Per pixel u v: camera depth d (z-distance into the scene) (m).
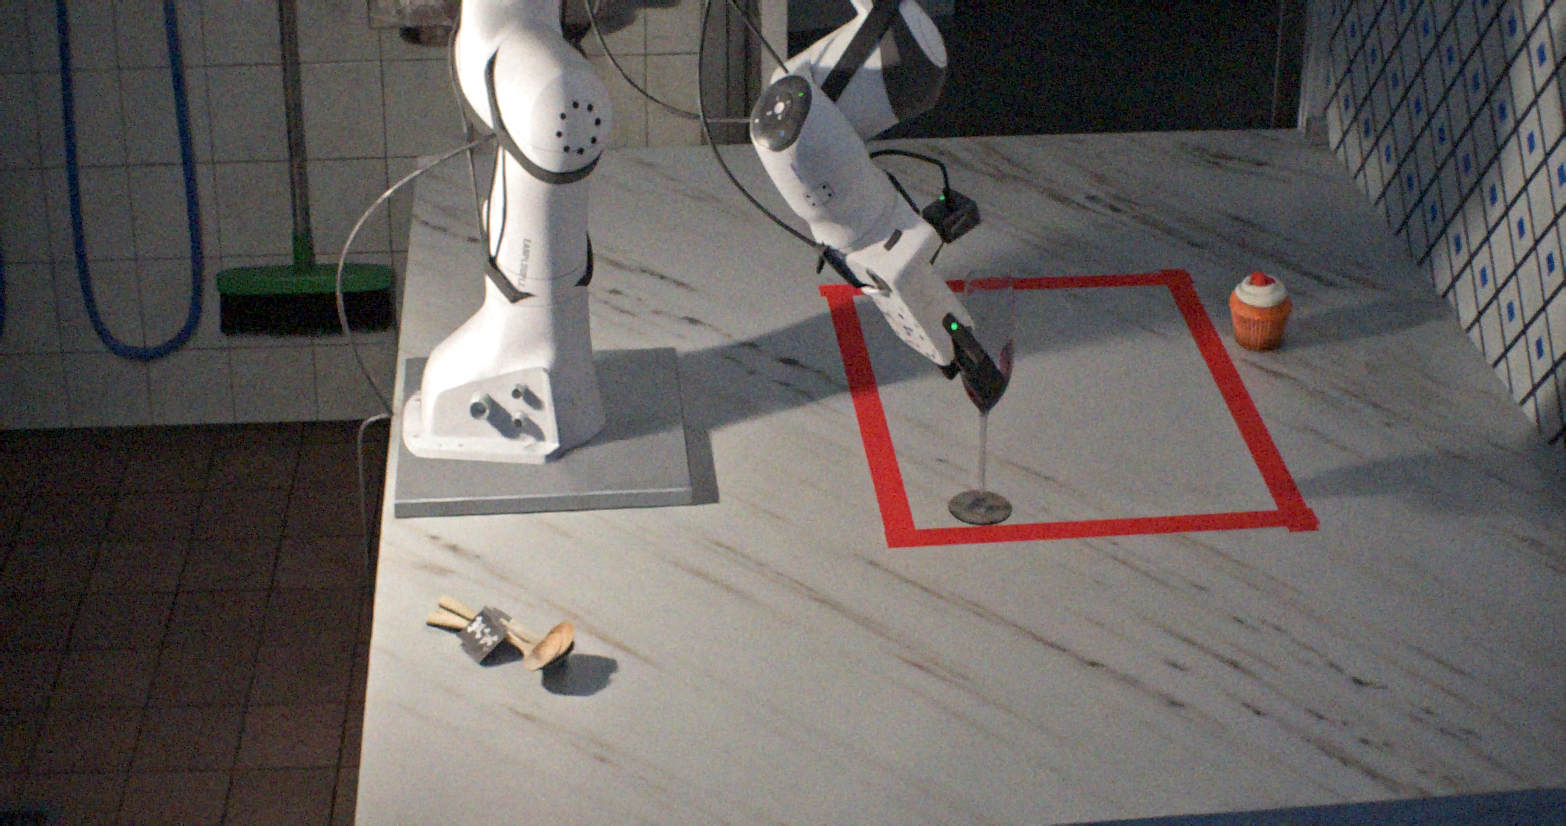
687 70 4.154
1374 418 2.717
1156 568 2.440
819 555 2.457
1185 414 2.721
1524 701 2.240
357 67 4.107
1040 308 2.951
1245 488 2.580
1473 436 2.683
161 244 4.202
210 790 3.429
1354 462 2.630
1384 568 2.442
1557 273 2.627
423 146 4.170
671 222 3.160
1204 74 5.943
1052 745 2.180
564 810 2.092
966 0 6.394
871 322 2.914
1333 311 2.953
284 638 3.768
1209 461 2.630
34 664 3.693
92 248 4.194
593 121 2.415
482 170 3.306
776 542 2.478
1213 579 2.423
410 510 2.507
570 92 2.399
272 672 3.687
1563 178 2.601
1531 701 2.240
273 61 4.091
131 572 3.927
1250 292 2.840
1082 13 6.318
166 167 4.148
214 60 4.082
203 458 4.254
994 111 5.709
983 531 2.499
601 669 2.278
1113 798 2.113
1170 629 2.344
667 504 2.535
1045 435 2.677
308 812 3.390
